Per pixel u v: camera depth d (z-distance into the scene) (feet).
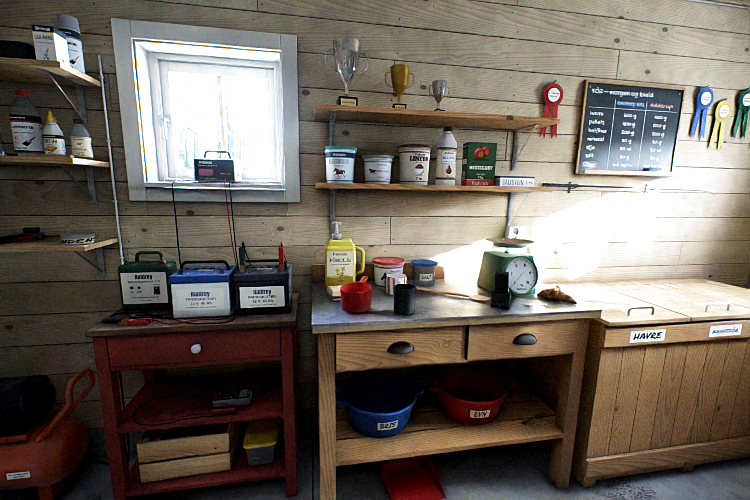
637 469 5.111
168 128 5.269
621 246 6.627
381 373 5.668
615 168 6.268
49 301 5.021
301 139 5.259
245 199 5.207
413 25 5.267
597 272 6.630
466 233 6.008
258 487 5.047
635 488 5.140
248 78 5.381
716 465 5.606
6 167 4.650
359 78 5.259
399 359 4.220
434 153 5.665
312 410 6.059
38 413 4.574
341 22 5.081
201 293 4.421
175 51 4.974
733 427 5.397
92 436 5.459
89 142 4.505
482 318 4.266
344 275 5.200
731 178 6.816
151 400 4.884
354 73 4.823
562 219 6.298
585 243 6.472
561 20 5.664
